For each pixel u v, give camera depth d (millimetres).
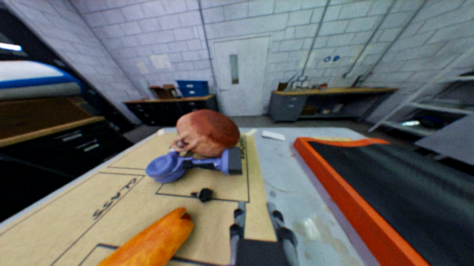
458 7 1052
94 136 907
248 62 1859
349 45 1581
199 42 1719
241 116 2737
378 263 127
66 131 764
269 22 1481
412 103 1217
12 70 606
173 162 227
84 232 172
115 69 2049
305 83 1900
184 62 1955
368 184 177
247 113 2675
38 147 659
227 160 215
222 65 1932
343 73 1845
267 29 1534
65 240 164
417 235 117
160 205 204
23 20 1161
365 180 186
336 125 1902
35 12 1263
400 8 1291
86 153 859
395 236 118
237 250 58
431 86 1210
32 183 638
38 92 683
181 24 1582
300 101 1722
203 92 1884
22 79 621
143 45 1823
